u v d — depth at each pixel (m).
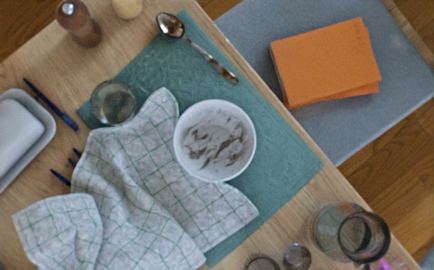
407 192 1.920
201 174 1.128
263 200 1.167
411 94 1.482
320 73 1.449
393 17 1.524
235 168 1.135
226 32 1.494
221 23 1.496
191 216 1.160
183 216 1.160
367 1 1.502
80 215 1.091
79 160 1.175
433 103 1.945
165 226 1.118
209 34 1.198
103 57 1.193
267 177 1.171
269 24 1.496
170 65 1.190
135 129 1.174
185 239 1.122
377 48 1.492
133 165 1.168
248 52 1.490
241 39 1.493
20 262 1.158
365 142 1.473
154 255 1.080
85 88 1.188
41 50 1.194
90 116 1.180
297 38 1.457
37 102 1.185
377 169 1.926
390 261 1.160
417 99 1.481
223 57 1.192
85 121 1.179
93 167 1.162
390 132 1.936
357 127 1.474
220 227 1.158
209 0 1.972
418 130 1.937
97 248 1.070
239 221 1.160
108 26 1.199
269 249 1.161
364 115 1.477
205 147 1.168
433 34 1.965
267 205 1.167
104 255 1.057
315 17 1.498
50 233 1.051
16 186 1.170
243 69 1.192
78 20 1.049
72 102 1.185
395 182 1.922
